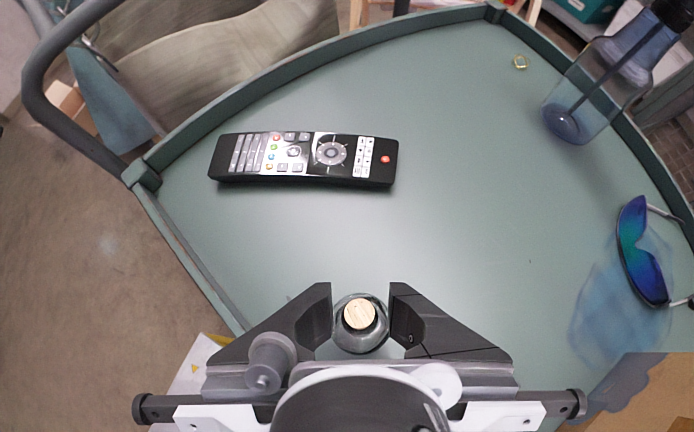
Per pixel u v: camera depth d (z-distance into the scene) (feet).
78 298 3.072
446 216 0.783
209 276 0.726
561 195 0.789
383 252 0.788
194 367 1.847
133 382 3.296
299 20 0.782
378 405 0.224
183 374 1.848
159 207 0.680
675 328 0.872
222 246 0.756
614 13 1.929
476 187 0.775
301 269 0.781
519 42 0.680
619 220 0.794
